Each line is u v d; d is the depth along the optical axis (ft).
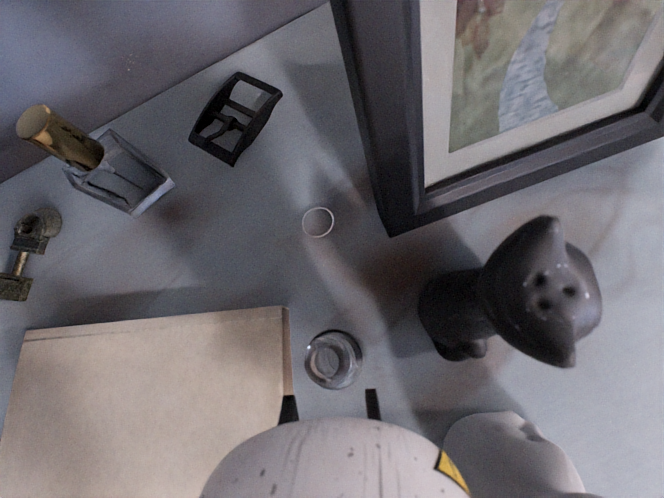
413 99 0.427
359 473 0.251
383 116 0.423
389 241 0.691
